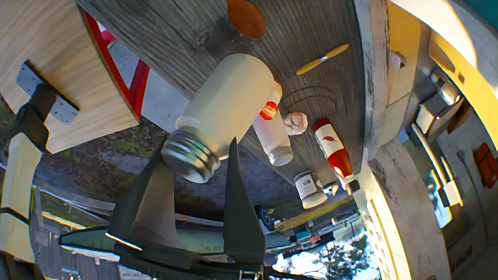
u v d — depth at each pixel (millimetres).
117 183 2179
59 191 1460
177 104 1485
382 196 651
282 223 6913
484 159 867
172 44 236
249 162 2473
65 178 1808
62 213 2700
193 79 292
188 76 285
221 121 129
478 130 1071
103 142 1558
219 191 2993
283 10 231
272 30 255
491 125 158
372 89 371
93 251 1289
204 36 240
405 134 736
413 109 561
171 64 260
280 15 237
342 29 268
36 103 205
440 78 374
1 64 119
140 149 1783
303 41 279
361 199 1330
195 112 128
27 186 141
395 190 624
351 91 401
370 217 1039
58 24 170
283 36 266
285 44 278
